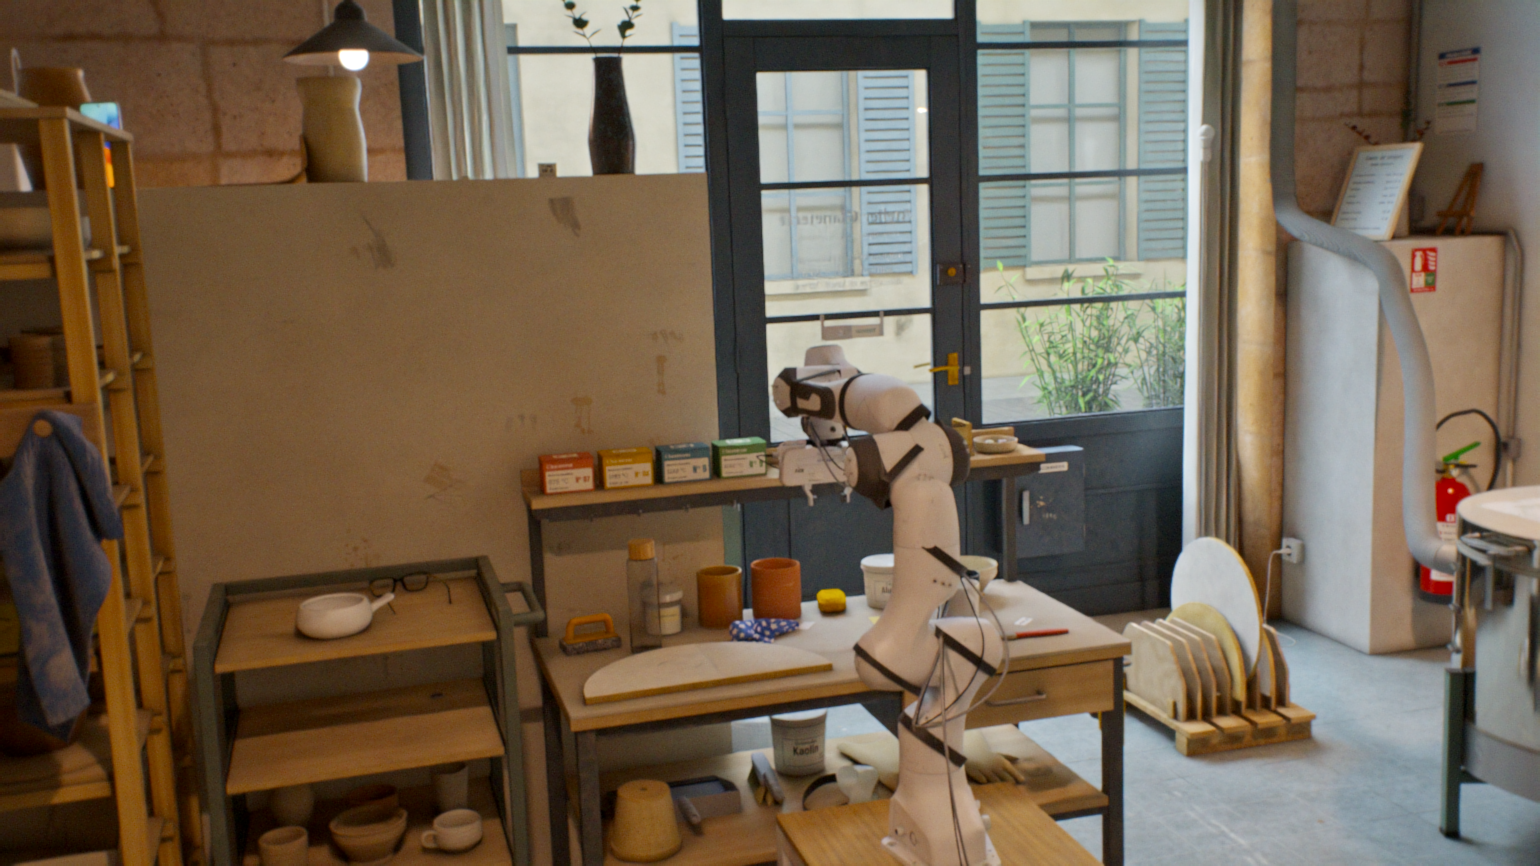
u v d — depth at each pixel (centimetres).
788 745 321.8
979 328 564.5
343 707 297.8
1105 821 308.9
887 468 245.9
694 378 327.0
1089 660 298.9
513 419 316.9
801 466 295.9
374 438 309.2
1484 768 376.0
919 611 242.9
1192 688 456.0
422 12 472.1
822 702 286.5
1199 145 550.2
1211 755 449.3
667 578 331.9
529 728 327.7
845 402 264.4
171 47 444.2
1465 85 540.9
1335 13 554.8
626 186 316.7
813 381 282.2
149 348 286.4
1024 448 338.4
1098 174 570.6
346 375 305.8
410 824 293.7
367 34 365.4
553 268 314.7
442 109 474.6
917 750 247.7
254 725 289.5
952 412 566.3
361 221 302.3
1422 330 523.7
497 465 317.3
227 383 299.5
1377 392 522.1
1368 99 564.0
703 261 323.8
